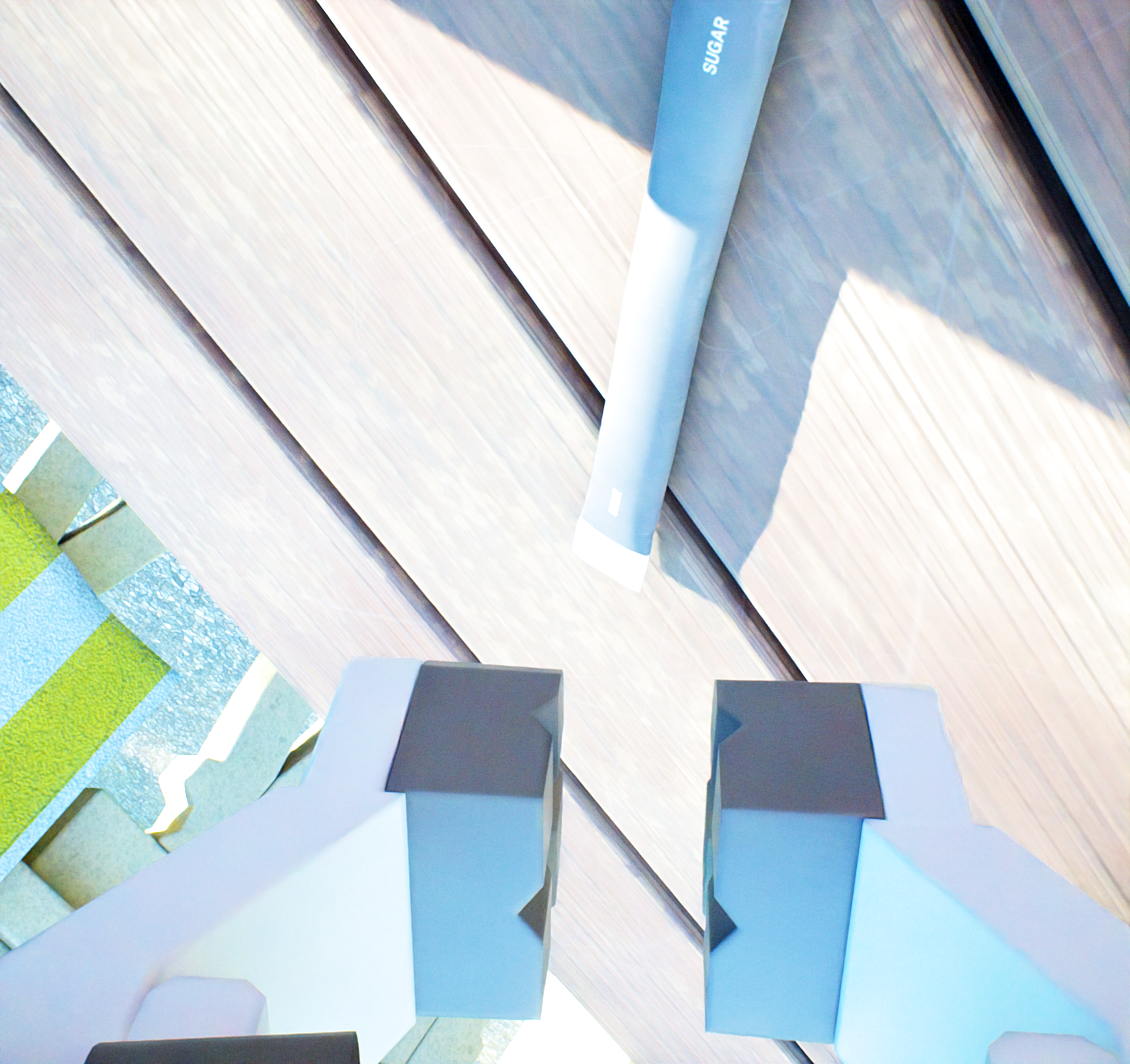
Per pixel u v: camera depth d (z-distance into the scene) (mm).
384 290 211
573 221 180
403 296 210
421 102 180
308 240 213
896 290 160
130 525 1151
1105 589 174
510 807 87
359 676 98
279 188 208
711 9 141
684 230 162
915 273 157
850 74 145
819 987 91
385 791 87
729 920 91
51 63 218
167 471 291
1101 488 164
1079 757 198
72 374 284
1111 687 185
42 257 259
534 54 165
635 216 174
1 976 71
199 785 1164
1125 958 73
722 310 177
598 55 160
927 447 174
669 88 151
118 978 71
